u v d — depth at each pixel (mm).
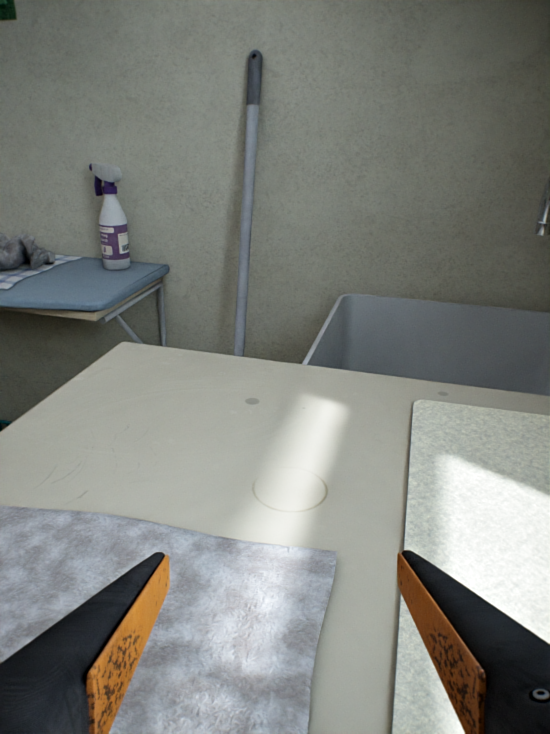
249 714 284
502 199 1137
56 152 1346
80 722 103
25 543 390
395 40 1077
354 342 1296
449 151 1128
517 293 1201
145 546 388
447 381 1271
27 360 1621
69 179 1365
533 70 1039
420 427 542
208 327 1426
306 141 1190
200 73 1192
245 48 1150
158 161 1290
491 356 1227
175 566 373
